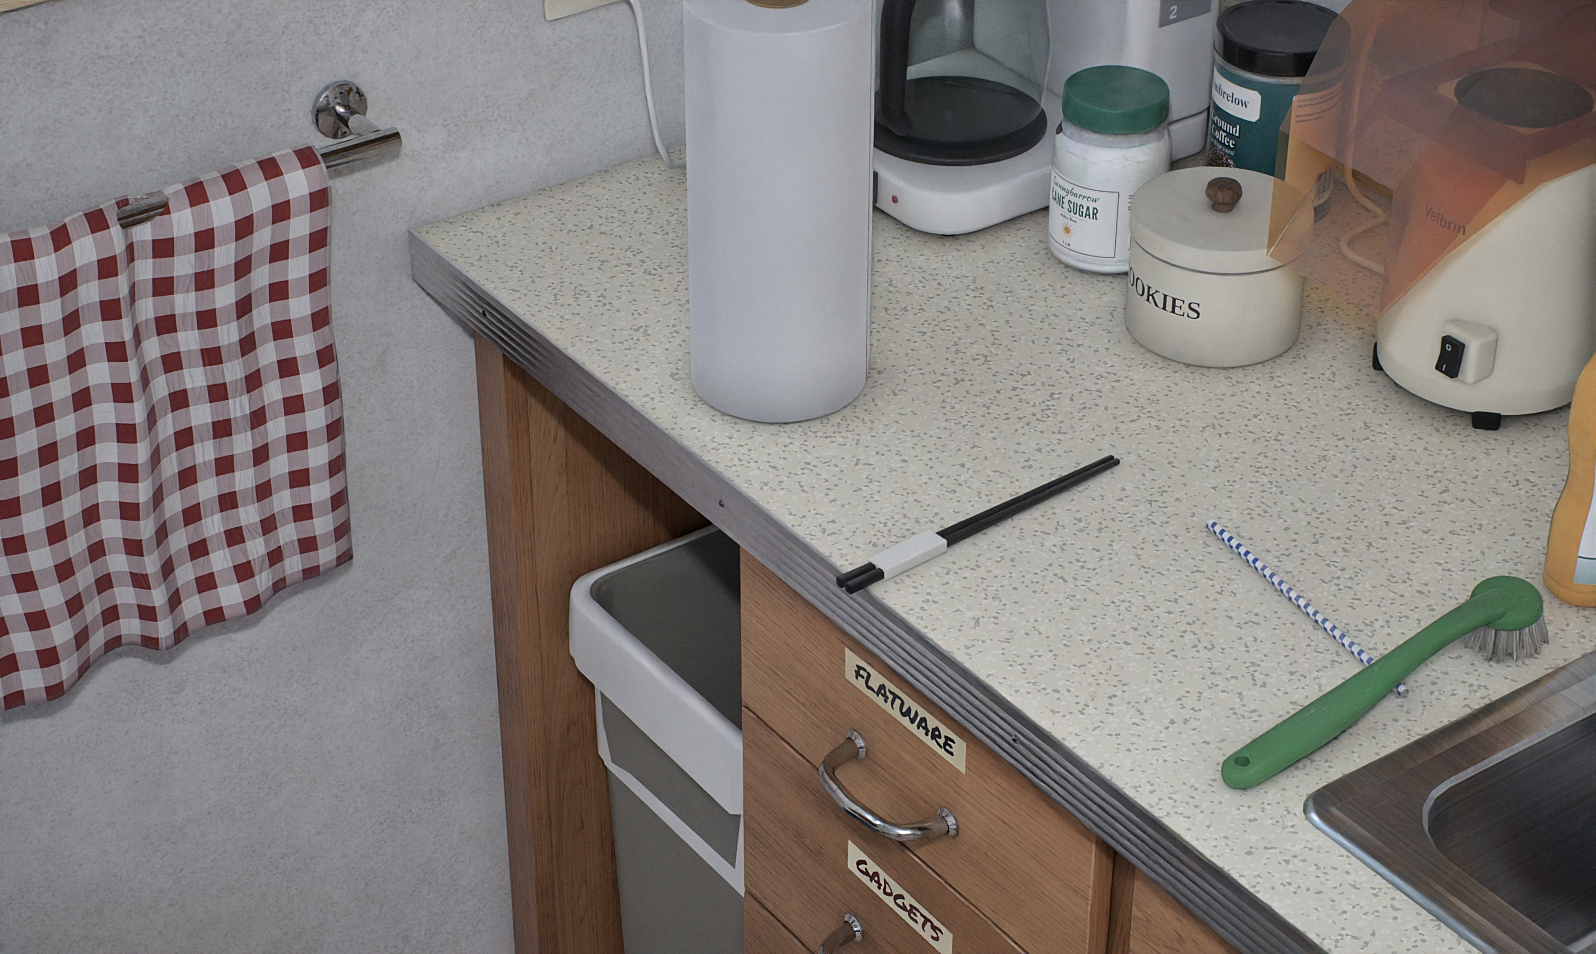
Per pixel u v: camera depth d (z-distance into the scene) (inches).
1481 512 73.92
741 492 74.58
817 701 77.18
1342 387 78.88
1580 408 68.03
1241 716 67.02
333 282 85.48
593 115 88.26
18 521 78.80
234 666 89.77
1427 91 84.65
